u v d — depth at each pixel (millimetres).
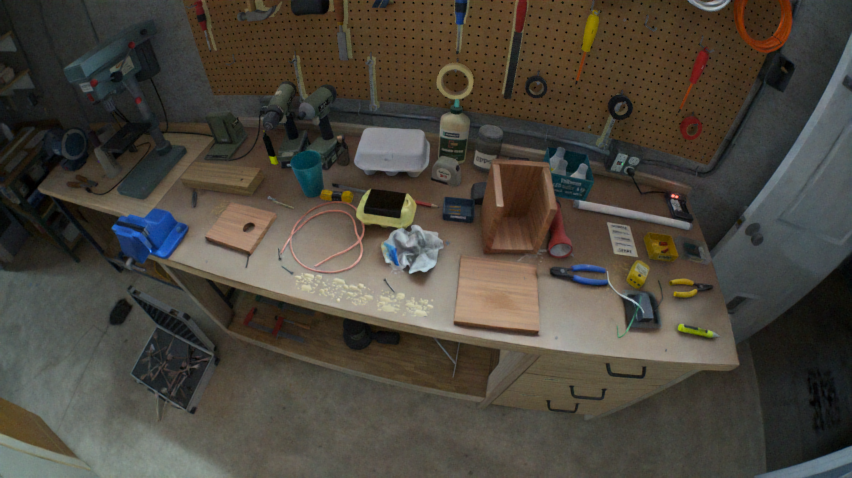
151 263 1655
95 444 1117
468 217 879
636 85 768
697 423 1185
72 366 1376
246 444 1255
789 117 621
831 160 520
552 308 729
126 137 973
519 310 713
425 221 904
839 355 1141
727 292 1102
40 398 1194
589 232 872
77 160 1231
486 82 902
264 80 1053
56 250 1954
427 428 1331
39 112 1498
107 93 824
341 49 889
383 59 919
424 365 1290
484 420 1344
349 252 842
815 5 351
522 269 782
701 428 1163
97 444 1120
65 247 1744
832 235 687
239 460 1203
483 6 739
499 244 826
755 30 502
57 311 1603
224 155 1094
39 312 1577
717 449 1069
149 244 809
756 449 992
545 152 1041
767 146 728
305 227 896
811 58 459
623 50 711
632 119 847
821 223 676
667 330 667
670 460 1099
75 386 1301
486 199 820
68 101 1355
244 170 1003
